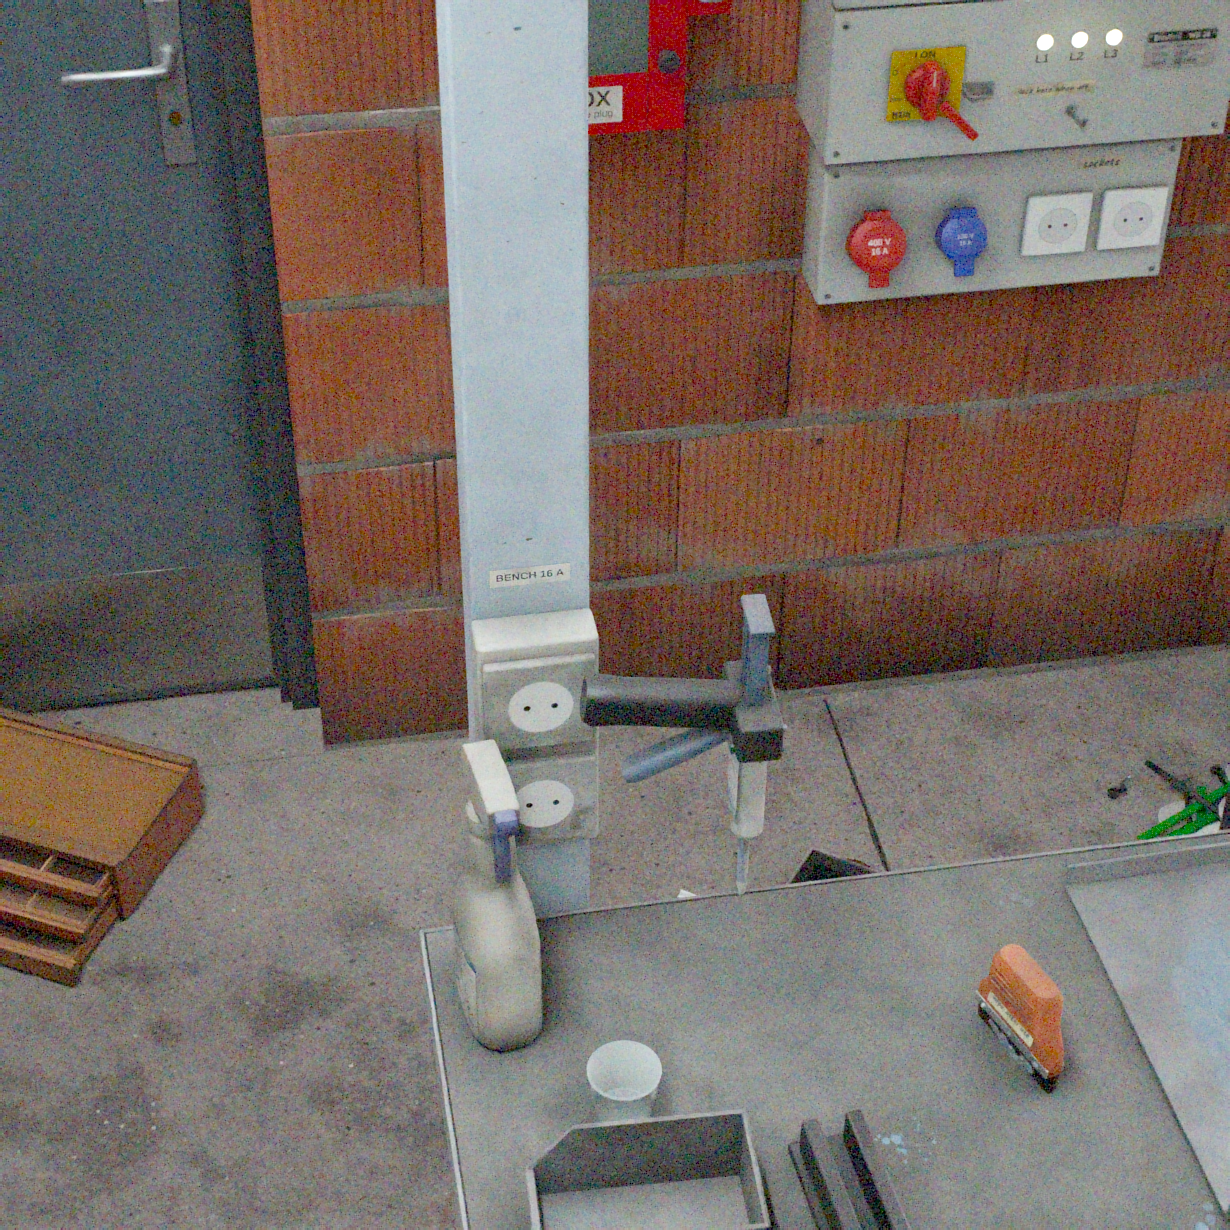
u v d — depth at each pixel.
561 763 1.784
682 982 1.891
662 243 2.963
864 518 3.305
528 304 1.577
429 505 3.154
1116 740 3.435
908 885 1.979
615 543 3.252
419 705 3.372
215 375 3.140
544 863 1.914
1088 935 1.932
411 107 2.788
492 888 1.767
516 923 1.771
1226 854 1.992
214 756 3.387
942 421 3.221
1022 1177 1.744
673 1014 1.864
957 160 2.861
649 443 3.155
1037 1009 1.760
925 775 3.372
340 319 2.948
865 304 3.077
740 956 1.913
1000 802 3.330
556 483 1.675
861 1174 1.717
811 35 2.755
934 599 3.424
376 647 3.291
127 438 3.177
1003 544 3.380
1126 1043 1.846
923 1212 1.718
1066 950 1.923
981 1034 1.851
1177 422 3.298
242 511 3.286
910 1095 1.803
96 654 3.396
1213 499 3.401
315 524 3.139
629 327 3.033
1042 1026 1.768
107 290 3.030
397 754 3.395
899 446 3.235
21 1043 2.965
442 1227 2.754
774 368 3.115
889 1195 1.679
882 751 3.411
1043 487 3.328
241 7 2.771
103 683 3.432
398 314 2.959
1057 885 1.980
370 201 2.851
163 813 3.161
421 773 3.364
